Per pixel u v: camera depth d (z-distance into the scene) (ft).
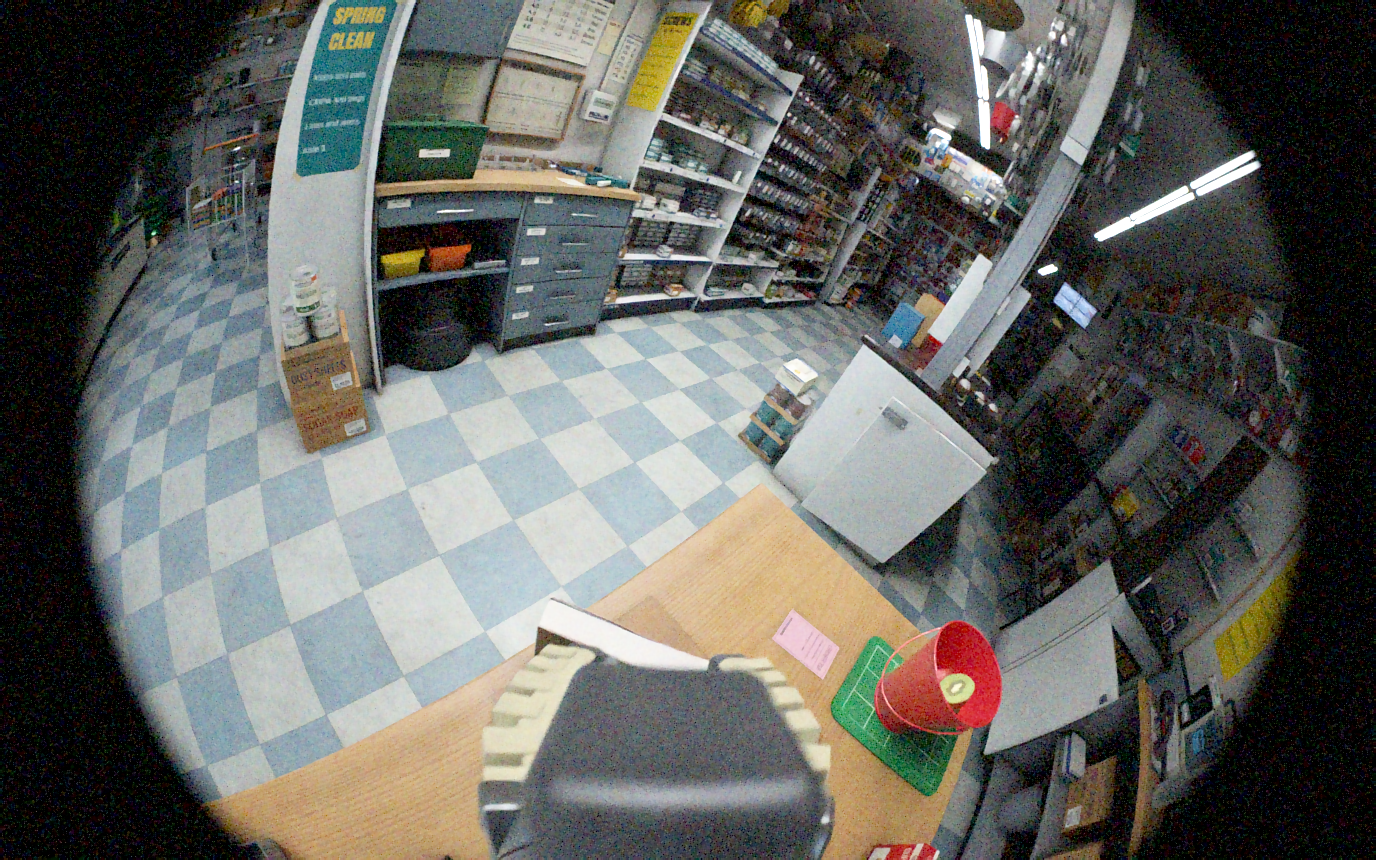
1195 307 4.198
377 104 2.210
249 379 3.425
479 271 4.839
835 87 7.598
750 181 7.922
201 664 1.073
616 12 3.832
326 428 3.481
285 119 1.470
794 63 6.208
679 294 9.448
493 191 4.119
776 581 1.863
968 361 4.127
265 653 1.738
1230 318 2.519
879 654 1.696
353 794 0.515
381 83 2.052
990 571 6.922
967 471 4.248
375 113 2.271
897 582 5.724
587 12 3.568
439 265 4.415
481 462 4.577
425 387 5.012
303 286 2.375
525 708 0.231
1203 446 3.358
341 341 3.101
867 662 1.641
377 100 2.172
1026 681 3.704
